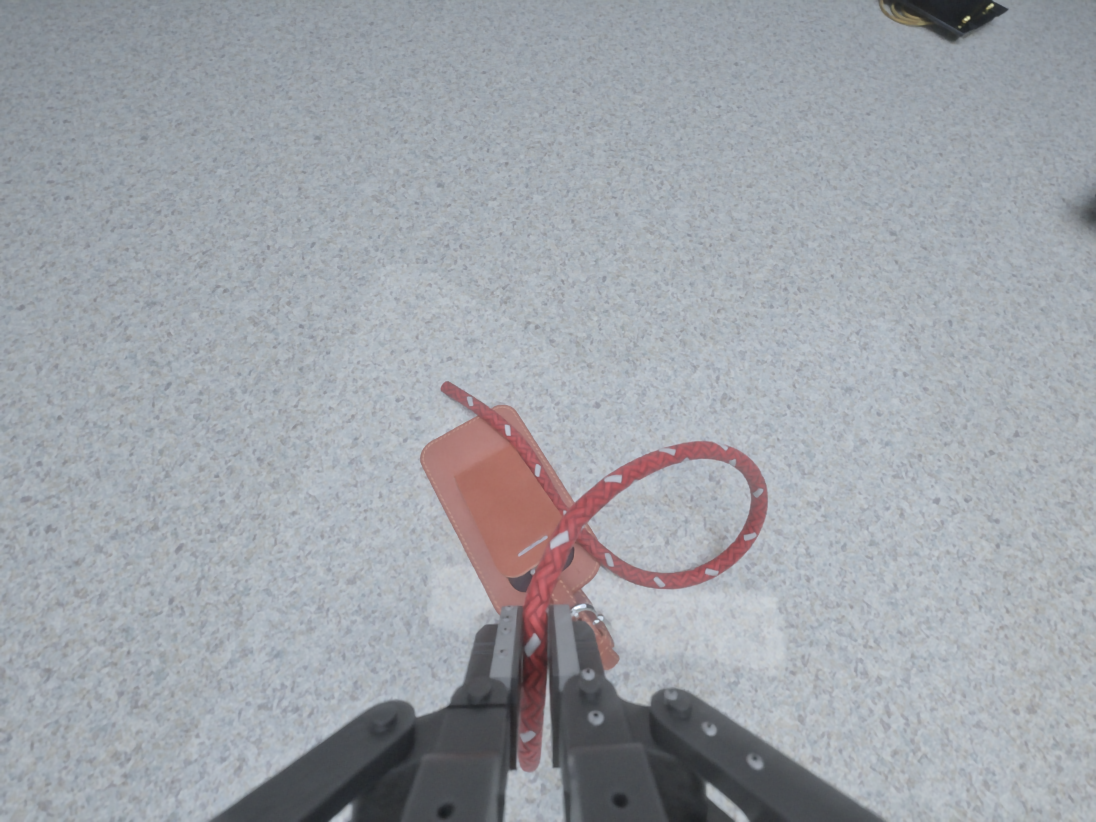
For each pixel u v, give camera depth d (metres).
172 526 0.220
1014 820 0.189
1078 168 0.370
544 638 0.123
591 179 0.337
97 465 0.231
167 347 0.261
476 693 0.087
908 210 0.340
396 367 0.263
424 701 0.195
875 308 0.299
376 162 0.333
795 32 0.436
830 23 0.446
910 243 0.326
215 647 0.200
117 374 0.252
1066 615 0.224
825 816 0.063
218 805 0.178
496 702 0.087
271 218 0.305
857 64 0.418
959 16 0.438
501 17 0.422
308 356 0.263
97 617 0.203
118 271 0.281
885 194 0.346
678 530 0.232
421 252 0.300
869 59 0.423
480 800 0.060
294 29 0.397
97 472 0.229
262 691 0.194
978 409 0.271
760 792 0.067
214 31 0.390
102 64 0.363
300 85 0.365
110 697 0.191
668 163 0.349
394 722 0.081
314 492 0.230
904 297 0.304
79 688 0.192
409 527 0.225
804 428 0.259
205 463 0.234
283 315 0.274
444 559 0.220
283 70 0.372
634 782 0.063
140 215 0.301
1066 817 0.190
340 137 0.342
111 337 0.262
